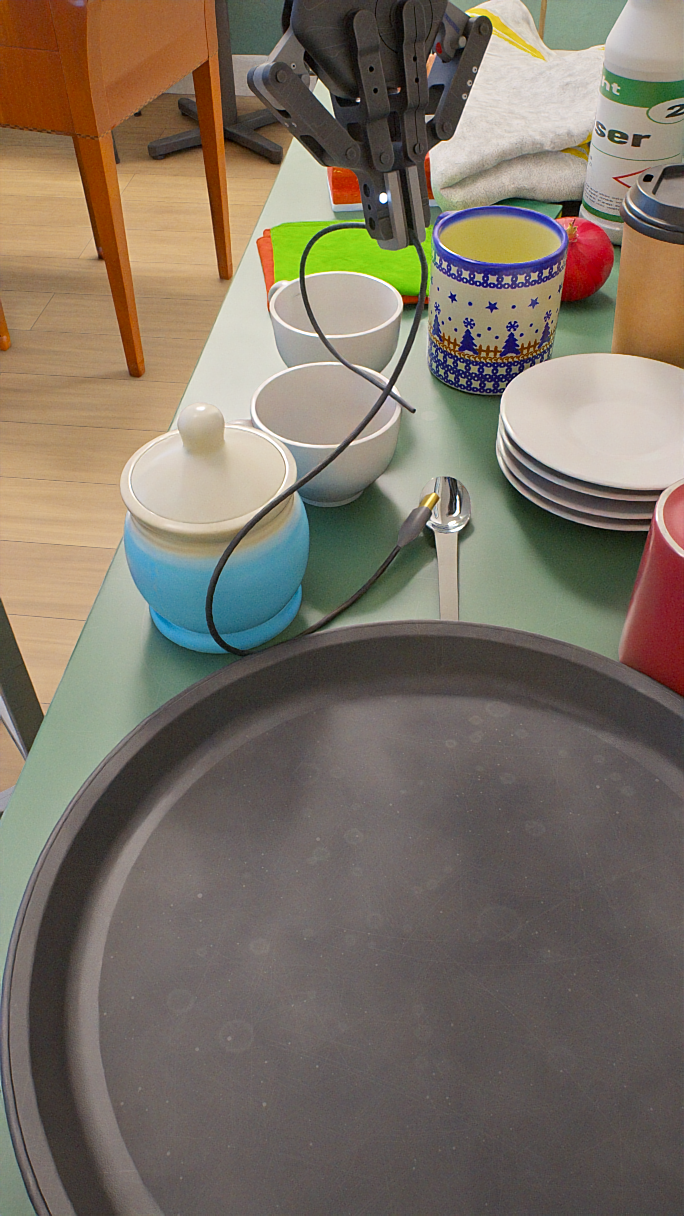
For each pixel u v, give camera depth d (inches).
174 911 17.12
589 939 16.65
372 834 18.11
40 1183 13.49
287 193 37.74
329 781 18.93
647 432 24.44
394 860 17.74
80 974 16.35
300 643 20.34
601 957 16.42
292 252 33.01
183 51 79.82
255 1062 15.34
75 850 17.27
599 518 23.32
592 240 30.58
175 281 98.46
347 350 26.09
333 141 18.56
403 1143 14.51
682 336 26.29
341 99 19.23
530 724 19.81
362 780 18.94
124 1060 15.39
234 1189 14.12
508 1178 14.17
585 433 24.40
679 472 22.72
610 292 32.09
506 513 24.52
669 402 25.14
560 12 122.99
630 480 22.40
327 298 28.63
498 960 16.42
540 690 20.30
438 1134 14.58
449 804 18.53
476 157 34.15
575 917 16.92
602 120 32.17
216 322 31.16
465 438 26.71
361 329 28.92
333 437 25.80
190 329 92.00
